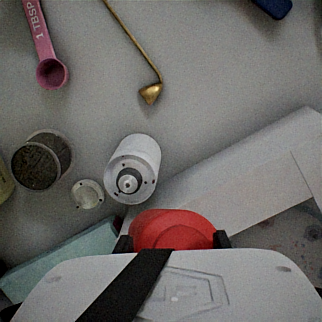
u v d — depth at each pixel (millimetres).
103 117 552
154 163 484
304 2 491
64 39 522
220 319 103
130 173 458
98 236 565
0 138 571
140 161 470
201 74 525
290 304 111
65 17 514
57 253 583
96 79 536
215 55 517
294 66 515
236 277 130
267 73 520
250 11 498
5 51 532
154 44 517
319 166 422
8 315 160
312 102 528
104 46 522
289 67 516
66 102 549
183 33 511
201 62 521
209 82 528
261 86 525
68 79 529
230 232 452
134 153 466
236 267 139
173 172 571
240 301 113
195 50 516
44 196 595
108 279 134
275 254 151
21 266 610
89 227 607
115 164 474
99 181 582
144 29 512
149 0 501
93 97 544
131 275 125
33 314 116
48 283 138
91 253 574
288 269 139
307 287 124
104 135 560
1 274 658
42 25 505
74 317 110
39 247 623
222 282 128
